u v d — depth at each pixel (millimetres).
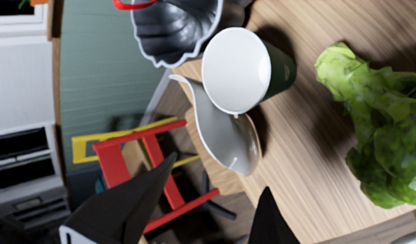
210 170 886
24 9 8672
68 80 1124
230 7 243
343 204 243
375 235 776
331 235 259
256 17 292
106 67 1232
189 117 924
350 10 198
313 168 271
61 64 999
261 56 288
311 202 279
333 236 257
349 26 204
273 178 322
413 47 158
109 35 1043
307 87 259
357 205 228
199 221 1841
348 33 207
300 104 271
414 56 159
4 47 699
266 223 113
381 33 180
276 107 299
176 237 2273
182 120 930
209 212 1701
